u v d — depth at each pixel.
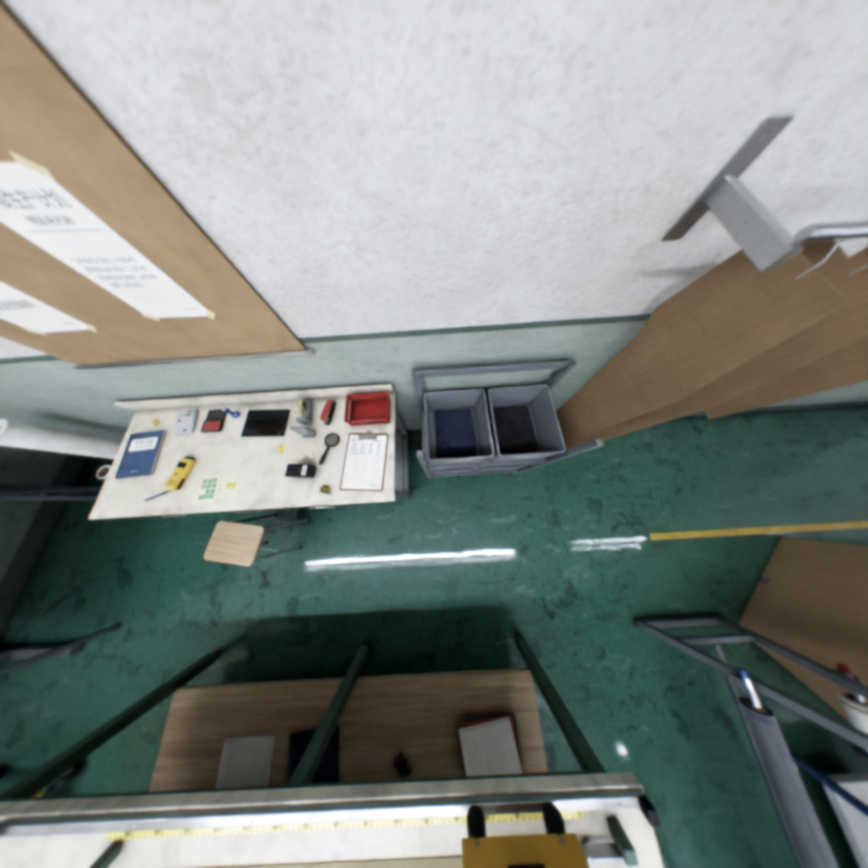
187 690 1.176
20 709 1.358
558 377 1.001
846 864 1.070
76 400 1.044
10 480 1.556
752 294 0.455
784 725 1.235
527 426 1.177
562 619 1.426
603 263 0.557
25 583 1.585
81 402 1.064
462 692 1.140
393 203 0.421
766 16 0.271
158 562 1.612
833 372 0.629
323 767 1.058
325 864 0.581
